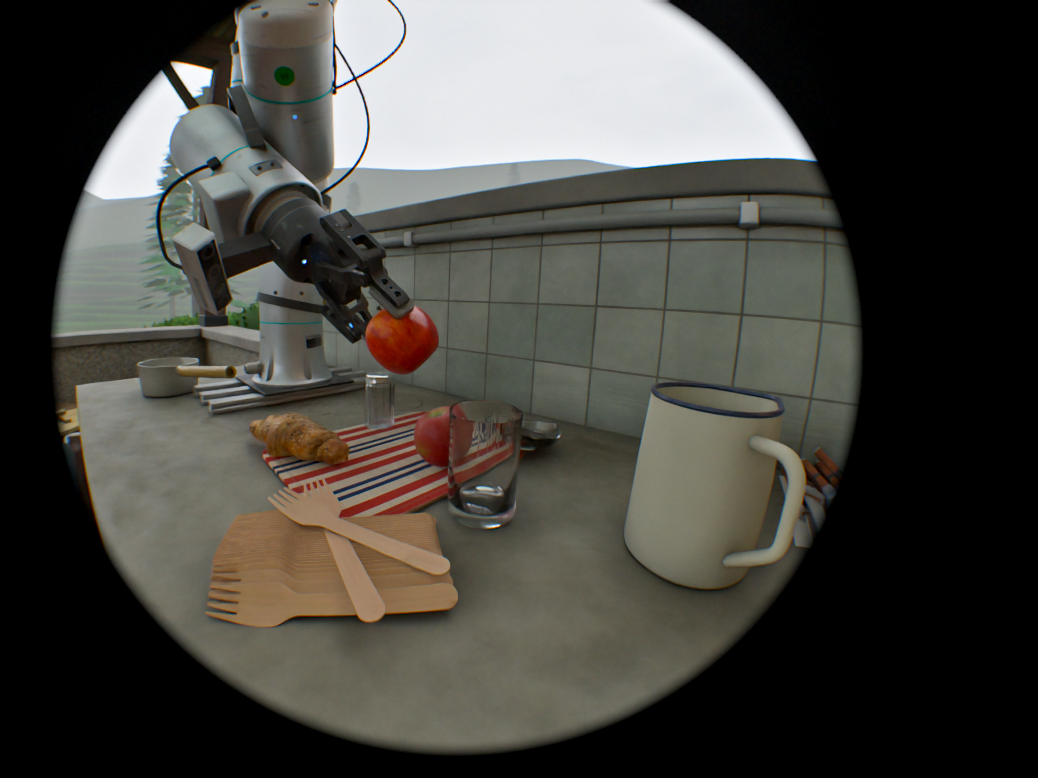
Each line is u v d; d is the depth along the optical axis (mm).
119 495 296
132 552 225
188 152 337
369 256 285
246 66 312
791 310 397
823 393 378
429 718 143
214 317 1779
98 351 1356
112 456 371
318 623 197
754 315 425
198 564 231
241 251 309
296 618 199
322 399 678
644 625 199
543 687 161
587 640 191
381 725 137
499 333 664
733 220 415
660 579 240
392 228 803
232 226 323
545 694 157
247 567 215
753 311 425
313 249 328
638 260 509
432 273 751
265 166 328
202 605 195
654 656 174
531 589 235
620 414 543
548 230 572
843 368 359
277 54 297
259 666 160
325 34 310
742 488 210
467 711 148
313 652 176
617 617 208
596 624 203
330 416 583
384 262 838
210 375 561
